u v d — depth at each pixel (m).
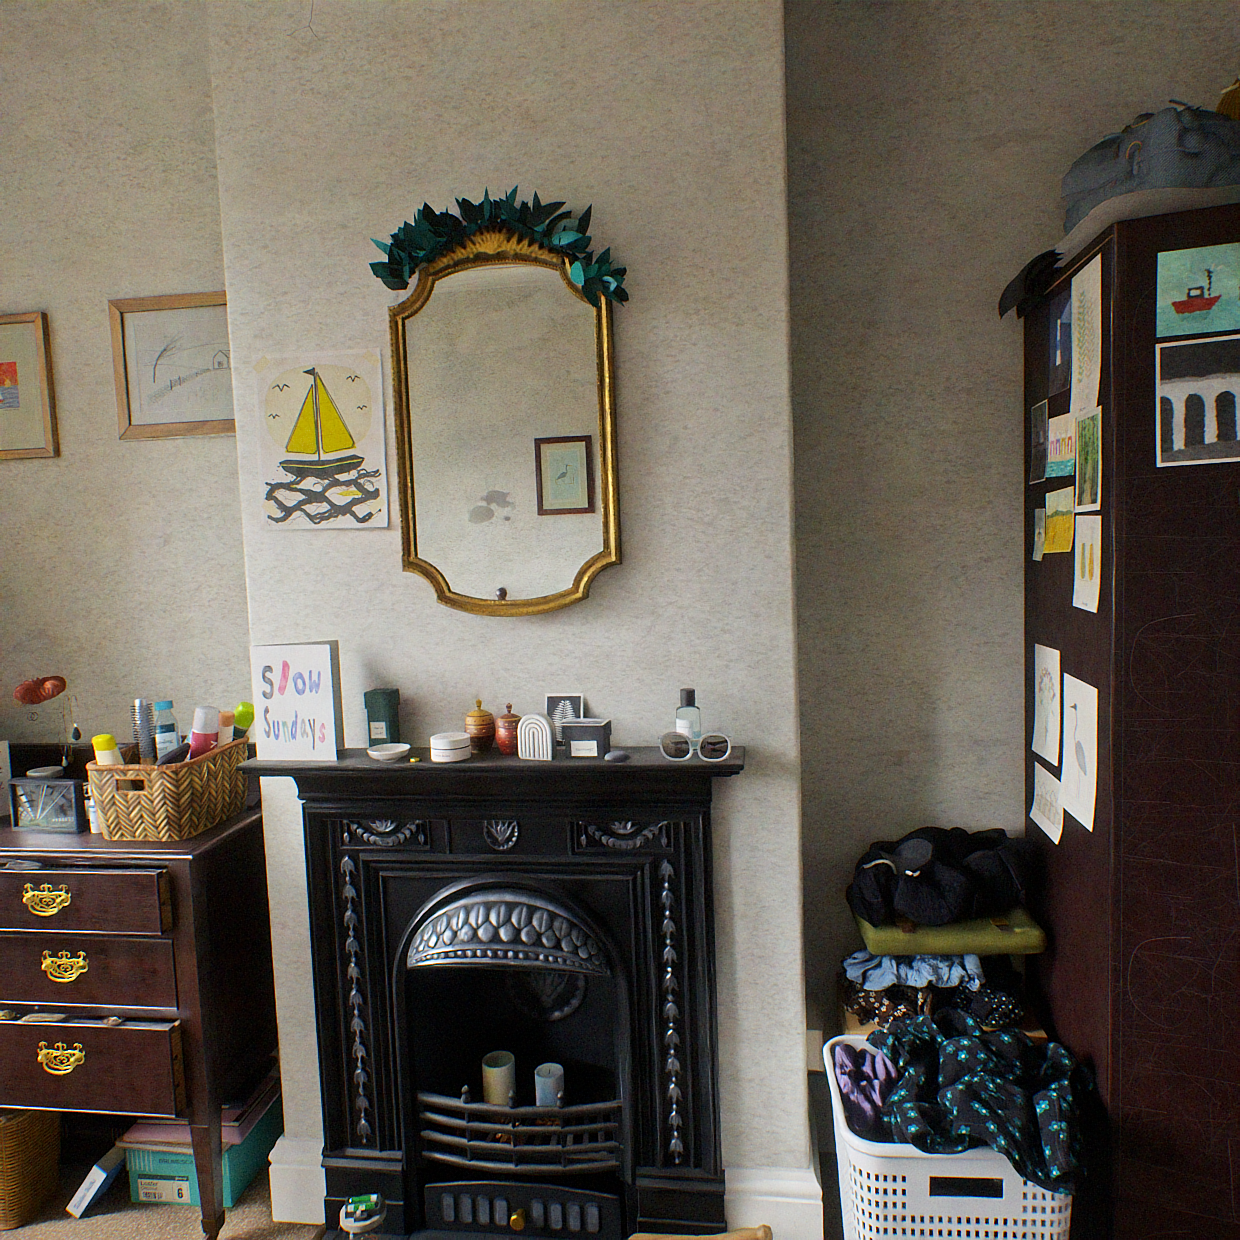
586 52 1.670
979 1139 1.421
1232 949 1.407
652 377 1.702
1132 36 1.832
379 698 1.763
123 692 2.274
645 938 1.767
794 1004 1.763
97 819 1.911
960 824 2.010
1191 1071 1.444
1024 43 1.861
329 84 1.742
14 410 2.237
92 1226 1.946
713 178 1.656
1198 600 1.384
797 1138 1.785
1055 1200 1.423
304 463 1.810
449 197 1.728
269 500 1.827
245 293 1.801
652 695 1.752
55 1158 2.071
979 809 2.001
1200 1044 1.436
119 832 1.852
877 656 2.005
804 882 2.070
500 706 1.797
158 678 2.257
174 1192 2.000
